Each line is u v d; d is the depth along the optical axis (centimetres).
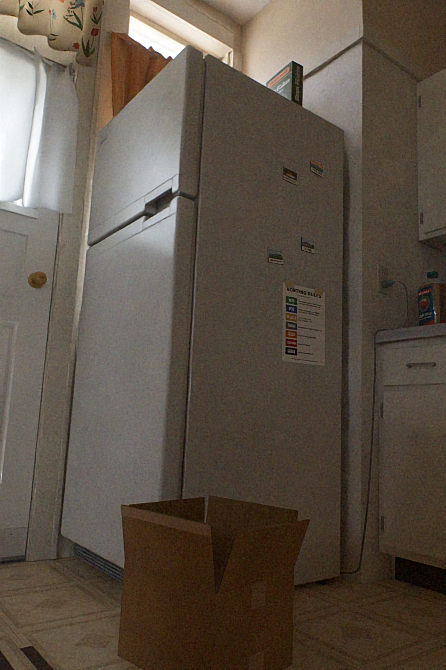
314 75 239.7
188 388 154.8
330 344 194.7
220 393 161.2
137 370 165.0
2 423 196.0
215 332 162.4
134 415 162.6
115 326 182.3
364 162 211.0
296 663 120.5
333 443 190.3
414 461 183.8
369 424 196.1
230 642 105.7
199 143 167.4
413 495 182.4
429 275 211.0
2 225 202.6
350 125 217.6
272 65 266.3
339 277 201.8
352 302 204.2
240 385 166.4
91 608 149.5
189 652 106.0
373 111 218.5
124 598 121.8
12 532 193.3
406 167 229.7
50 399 205.0
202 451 155.0
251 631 110.5
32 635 129.3
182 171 161.0
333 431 190.9
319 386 188.8
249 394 168.3
